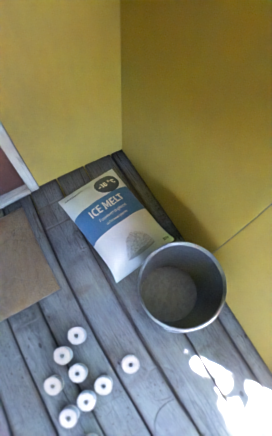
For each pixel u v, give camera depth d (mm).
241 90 386
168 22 446
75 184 1072
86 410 678
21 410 698
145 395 740
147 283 900
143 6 483
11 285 864
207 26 370
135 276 914
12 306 831
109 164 1122
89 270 917
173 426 698
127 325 839
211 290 754
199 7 362
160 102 649
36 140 832
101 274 913
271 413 716
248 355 799
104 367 775
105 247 885
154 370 776
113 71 745
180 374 772
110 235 889
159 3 437
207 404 729
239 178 514
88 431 684
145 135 850
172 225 1005
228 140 486
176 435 686
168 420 706
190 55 447
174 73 526
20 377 743
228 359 794
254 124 401
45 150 900
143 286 895
